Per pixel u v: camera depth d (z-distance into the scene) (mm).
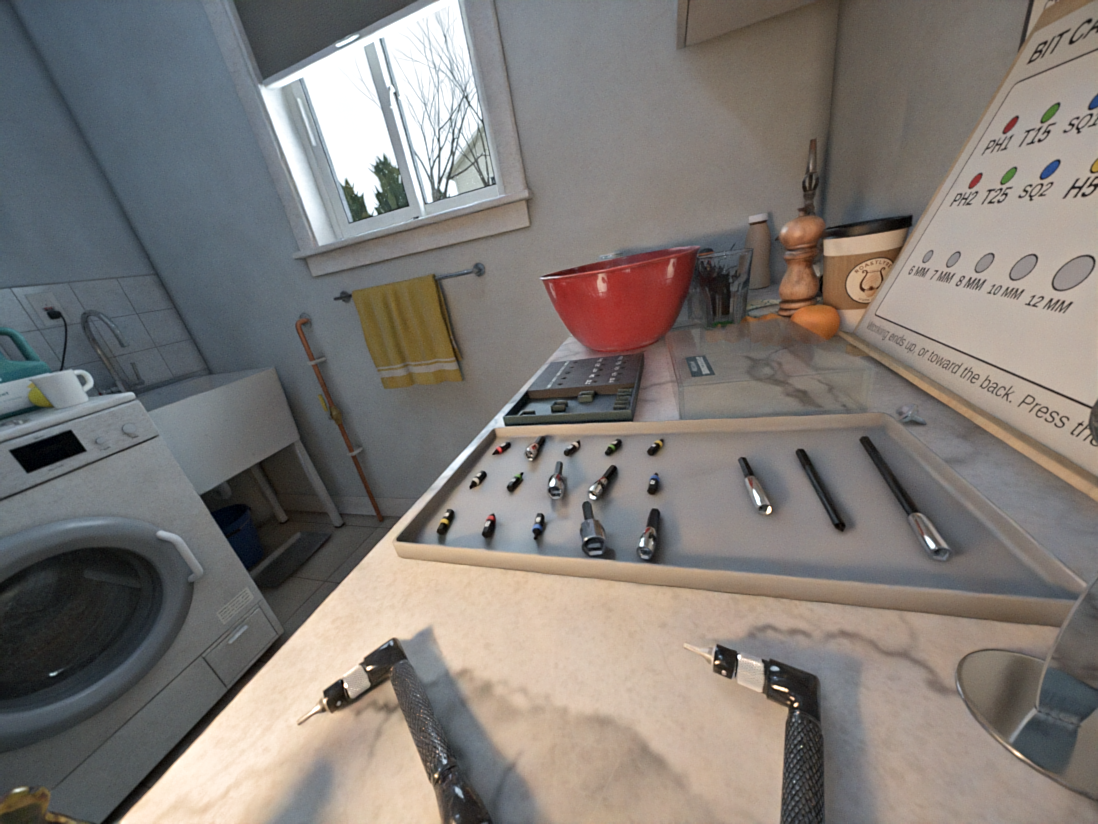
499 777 154
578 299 623
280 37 1191
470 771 157
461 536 291
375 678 194
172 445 1306
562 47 979
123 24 1303
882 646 171
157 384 1735
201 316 1786
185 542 1102
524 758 158
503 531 287
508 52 1017
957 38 492
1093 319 242
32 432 853
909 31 586
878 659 166
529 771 154
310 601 1516
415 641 219
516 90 1047
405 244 1318
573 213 1132
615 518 277
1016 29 410
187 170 1472
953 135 508
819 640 178
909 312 411
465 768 159
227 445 1468
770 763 142
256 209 1453
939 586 187
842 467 281
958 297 353
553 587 235
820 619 187
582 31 954
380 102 1265
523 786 150
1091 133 279
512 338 1360
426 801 151
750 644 182
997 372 293
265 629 1294
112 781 941
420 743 160
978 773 130
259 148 1345
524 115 1066
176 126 1406
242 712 199
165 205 1575
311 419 1857
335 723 185
